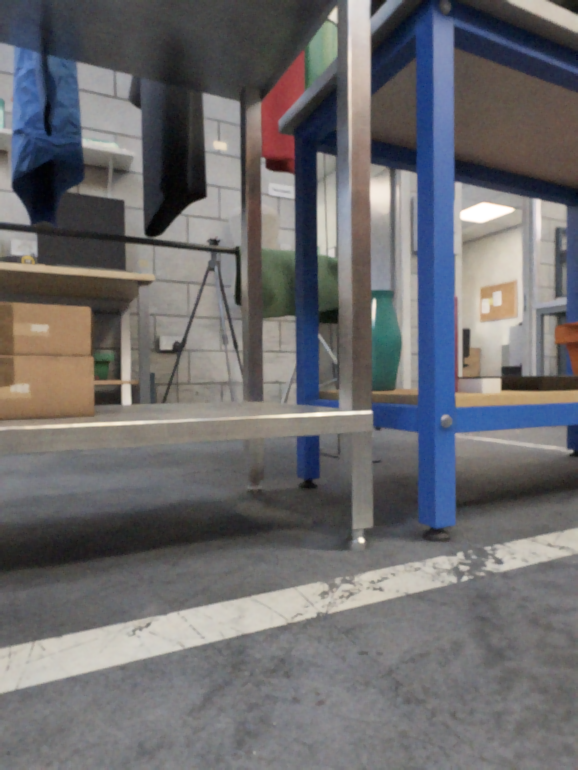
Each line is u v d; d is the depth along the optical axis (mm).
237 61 987
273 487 1156
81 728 359
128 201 3204
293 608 543
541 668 427
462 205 6581
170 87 1157
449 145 761
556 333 1247
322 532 813
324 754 332
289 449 1783
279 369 3676
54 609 546
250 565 671
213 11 852
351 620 515
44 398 639
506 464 1435
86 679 417
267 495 1076
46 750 337
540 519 876
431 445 762
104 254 2982
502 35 807
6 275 2377
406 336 4162
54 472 1372
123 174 3190
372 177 4440
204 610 540
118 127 3174
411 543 755
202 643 472
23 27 887
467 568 652
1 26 884
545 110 1083
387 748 336
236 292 1484
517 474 1285
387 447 1813
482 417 796
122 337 3118
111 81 3153
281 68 1007
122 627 504
